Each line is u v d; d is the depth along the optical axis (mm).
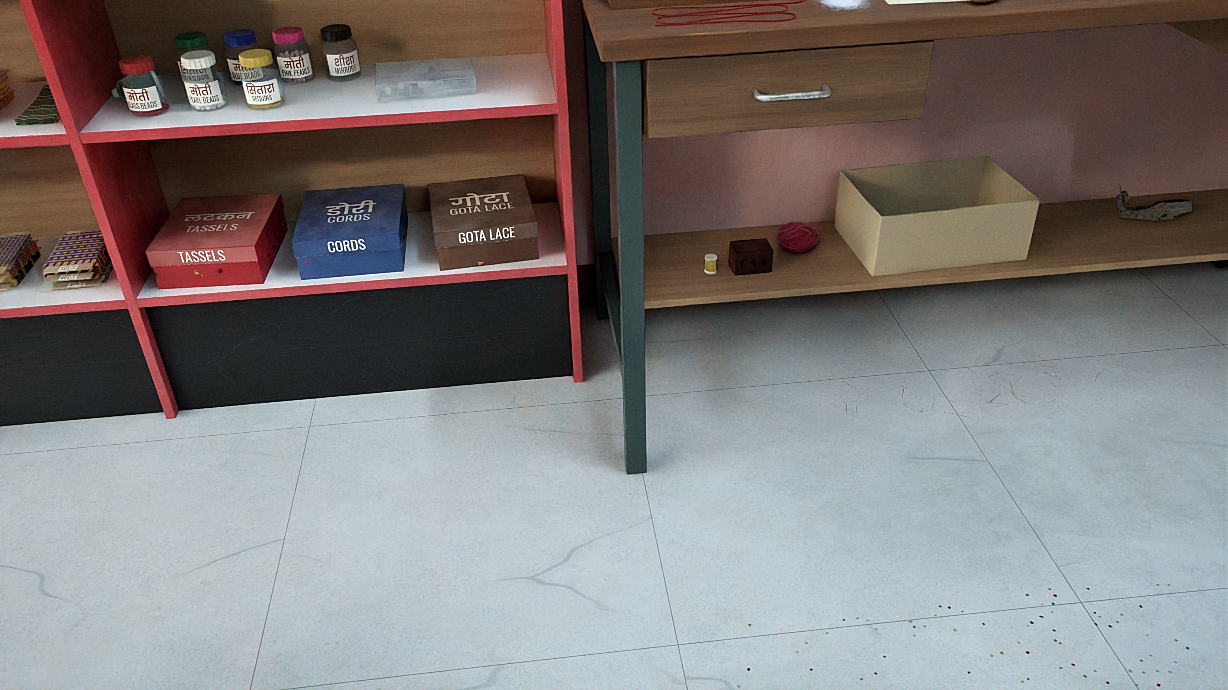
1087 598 1538
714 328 2189
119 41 1848
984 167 2140
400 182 2055
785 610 1532
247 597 1585
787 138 2104
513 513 1724
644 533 1676
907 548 1632
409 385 2023
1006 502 1715
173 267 1831
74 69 1662
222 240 1835
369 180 2045
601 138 1996
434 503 1751
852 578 1582
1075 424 1883
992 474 1774
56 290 1861
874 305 2249
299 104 1742
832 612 1527
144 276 1877
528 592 1576
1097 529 1658
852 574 1589
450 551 1654
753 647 1476
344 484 1799
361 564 1636
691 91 1409
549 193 2105
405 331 1953
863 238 2006
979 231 1968
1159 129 2192
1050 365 2041
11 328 1857
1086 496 1723
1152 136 2200
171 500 1777
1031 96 2116
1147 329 2139
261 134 1969
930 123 2123
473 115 1710
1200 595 1539
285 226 2024
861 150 2139
